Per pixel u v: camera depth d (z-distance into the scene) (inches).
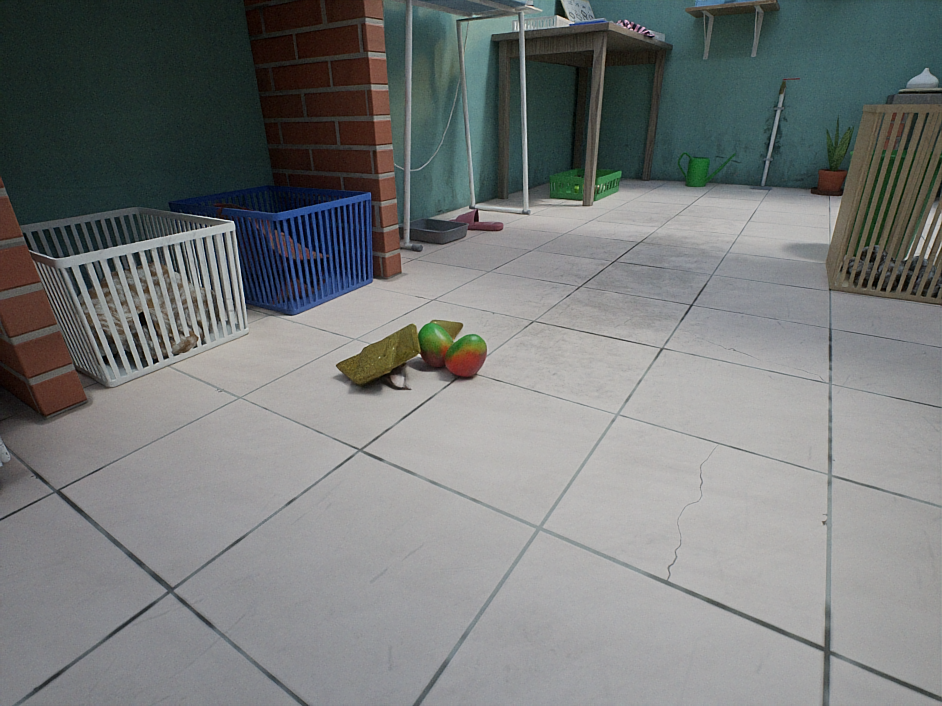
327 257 56.66
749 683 17.58
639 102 130.22
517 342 43.82
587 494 26.52
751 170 122.33
